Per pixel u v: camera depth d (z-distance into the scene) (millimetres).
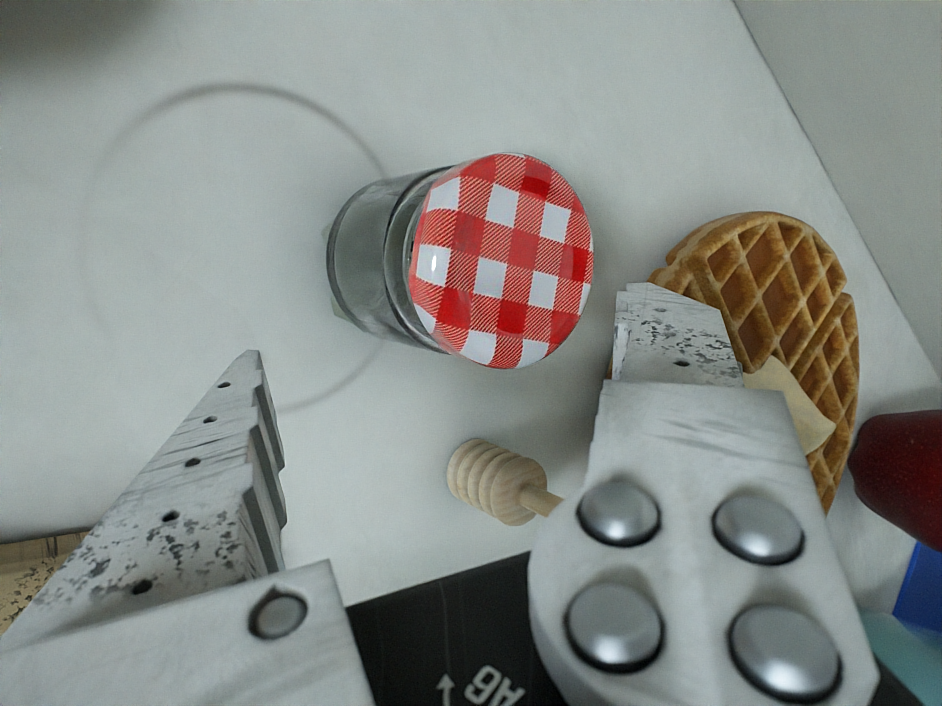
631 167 231
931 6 282
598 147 220
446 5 179
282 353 163
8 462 132
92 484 141
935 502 312
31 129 128
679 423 58
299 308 165
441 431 196
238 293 155
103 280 138
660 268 240
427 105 179
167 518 69
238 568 60
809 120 372
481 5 186
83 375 138
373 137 171
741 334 263
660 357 89
